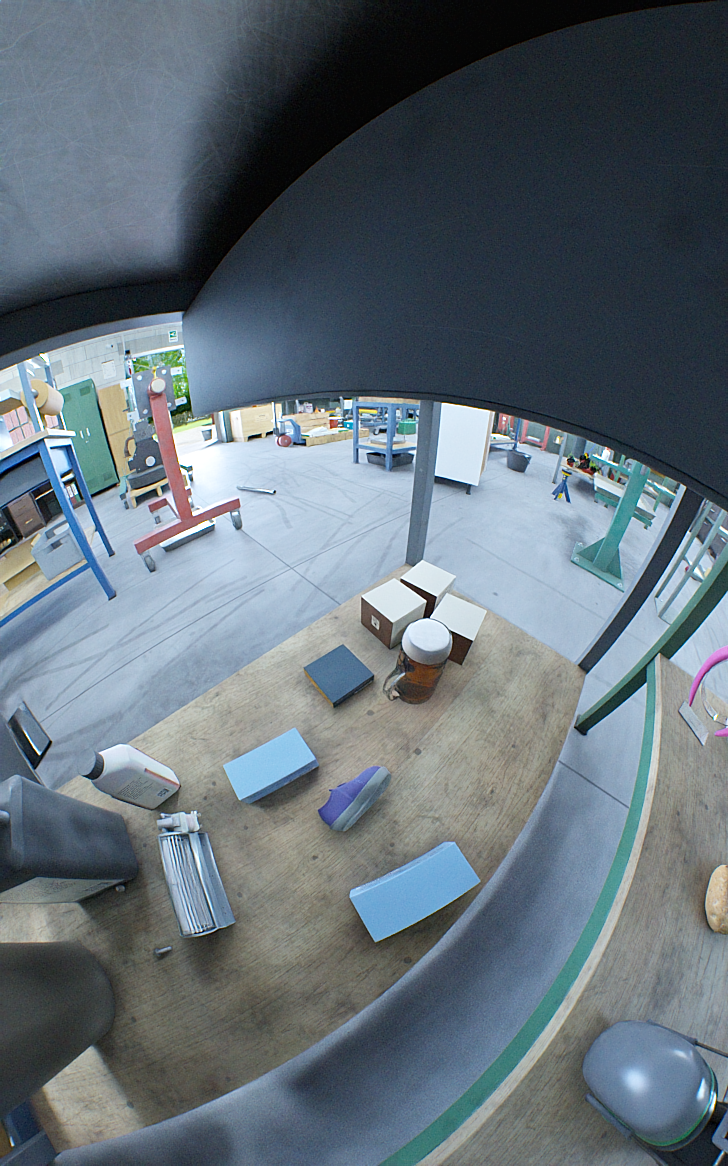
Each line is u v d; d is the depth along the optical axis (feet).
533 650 1.870
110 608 3.130
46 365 1.539
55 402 1.773
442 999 0.460
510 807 1.054
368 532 4.551
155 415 2.609
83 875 0.380
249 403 0.499
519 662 1.796
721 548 4.768
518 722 1.444
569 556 4.231
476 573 3.720
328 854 0.939
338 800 1.063
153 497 7.105
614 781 1.417
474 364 0.190
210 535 4.649
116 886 0.539
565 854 1.096
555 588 3.491
